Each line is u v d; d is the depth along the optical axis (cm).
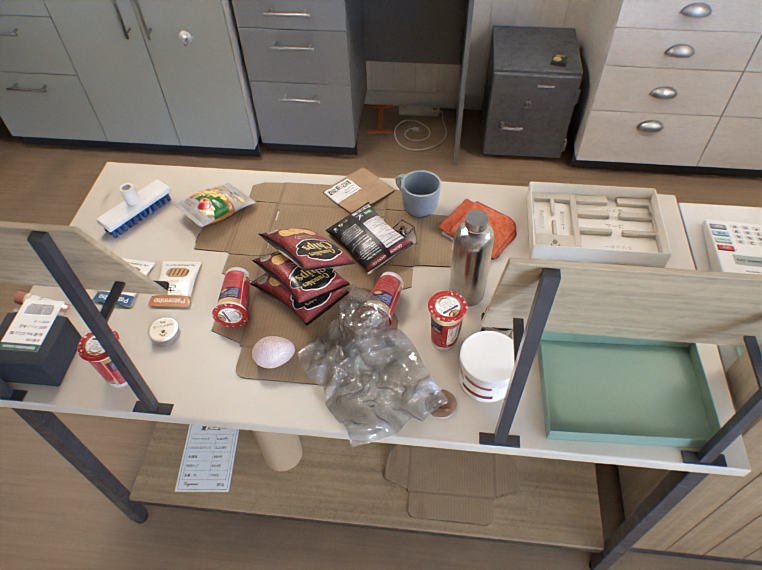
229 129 260.1
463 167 269.7
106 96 253.4
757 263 126.9
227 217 138.8
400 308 122.1
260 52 235.2
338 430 105.8
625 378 110.9
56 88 253.0
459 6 254.9
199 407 109.1
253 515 163.8
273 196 142.9
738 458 101.4
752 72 220.2
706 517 140.6
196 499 163.2
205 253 132.4
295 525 174.1
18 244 80.2
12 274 96.1
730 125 238.0
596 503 160.6
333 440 173.0
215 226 137.1
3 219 254.5
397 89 292.5
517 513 159.3
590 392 109.2
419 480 164.4
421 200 131.5
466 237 108.4
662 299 76.7
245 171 149.1
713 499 131.9
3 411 198.5
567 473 165.8
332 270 118.6
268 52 234.8
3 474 185.2
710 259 132.3
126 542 172.0
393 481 164.4
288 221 137.6
